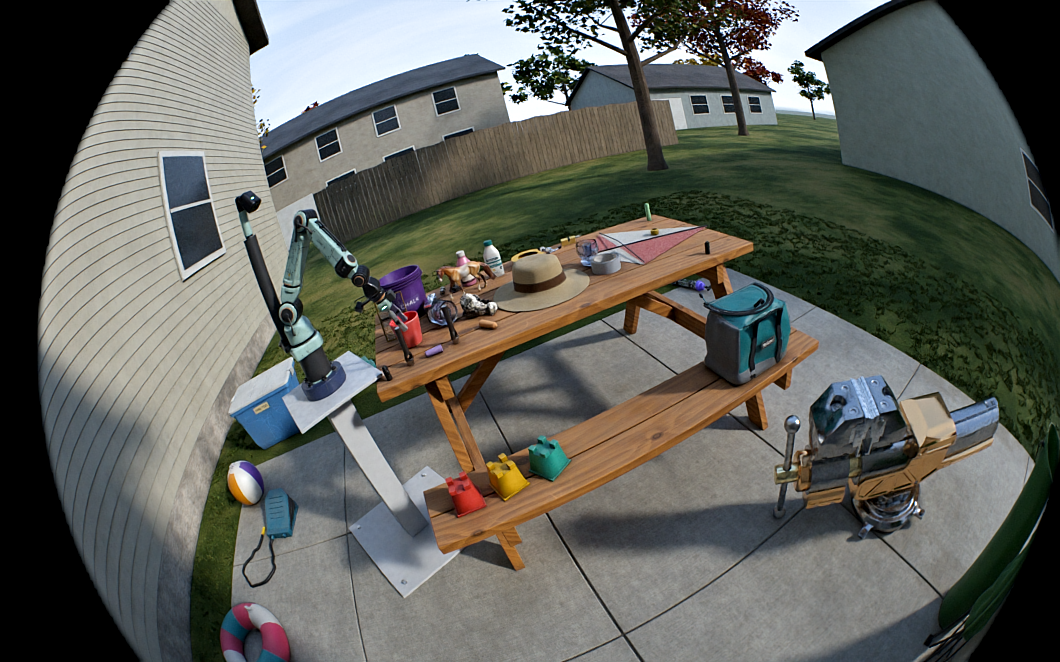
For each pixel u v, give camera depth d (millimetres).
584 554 1364
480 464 1318
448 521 1078
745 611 975
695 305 2724
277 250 5769
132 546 739
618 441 1220
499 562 1400
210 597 1149
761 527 1237
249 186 4635
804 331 2158
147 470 1270
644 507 1486
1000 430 834
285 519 1647
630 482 1613
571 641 1057
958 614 320
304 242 1004
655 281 1403
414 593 1306
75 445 443
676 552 1271
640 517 1450
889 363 1672
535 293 1451
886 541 917
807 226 3679
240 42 3387
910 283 2251
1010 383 956
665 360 2274
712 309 1267
